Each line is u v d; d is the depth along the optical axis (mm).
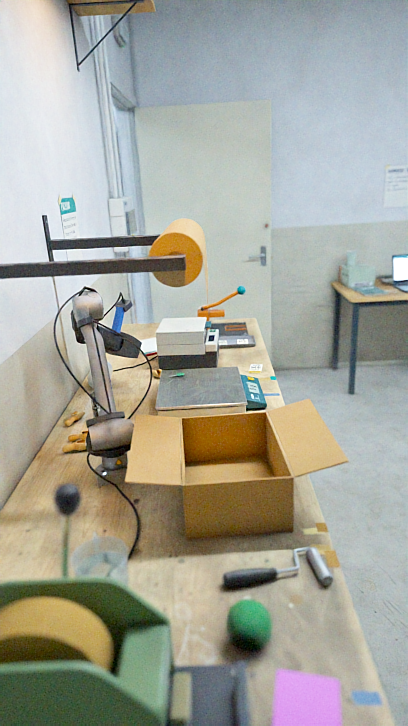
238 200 3761
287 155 3804
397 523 2410
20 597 676
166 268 1095
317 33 3541
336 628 813
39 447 1426
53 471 1303
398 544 2277
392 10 3492
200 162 3676
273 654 776
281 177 3857
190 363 1935
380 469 2846
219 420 1267
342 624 820
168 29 3545
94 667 554
